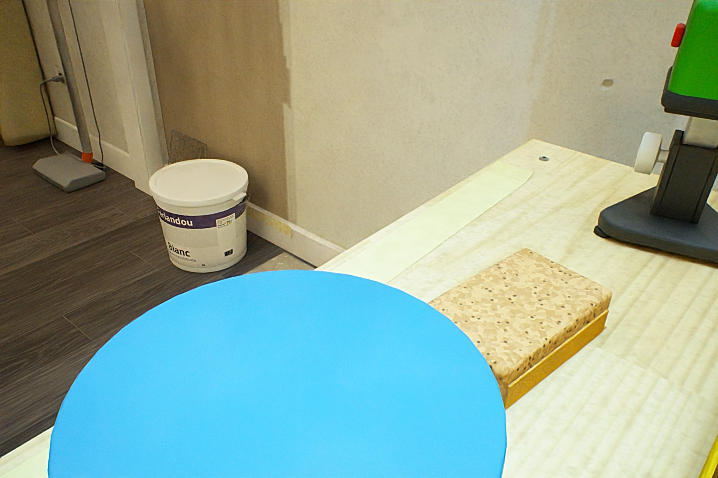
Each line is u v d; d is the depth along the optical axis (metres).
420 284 0.413
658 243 0.449
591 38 1.067
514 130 1.234
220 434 0.166
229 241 1.766
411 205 1.501
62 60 2.114
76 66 2.244
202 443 0.164
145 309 1.638
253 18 1.607
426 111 1.358
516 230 0.479
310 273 0.233
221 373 0.186
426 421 0.173
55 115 2.538
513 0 1.130
